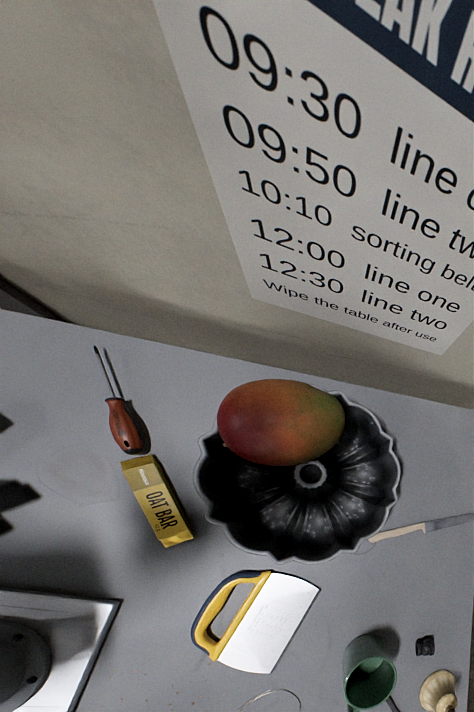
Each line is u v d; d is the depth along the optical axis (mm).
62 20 178
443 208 283
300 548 458
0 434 362
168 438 432
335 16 171
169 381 432
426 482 607
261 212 297
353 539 482
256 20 174
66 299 460
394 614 579
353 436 536
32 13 176
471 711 1467
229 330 526
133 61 194
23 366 370
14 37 186
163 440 429
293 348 579
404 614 587
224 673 461
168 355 431
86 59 194
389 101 208
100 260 375
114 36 184
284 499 489
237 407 340
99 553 401
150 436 423
